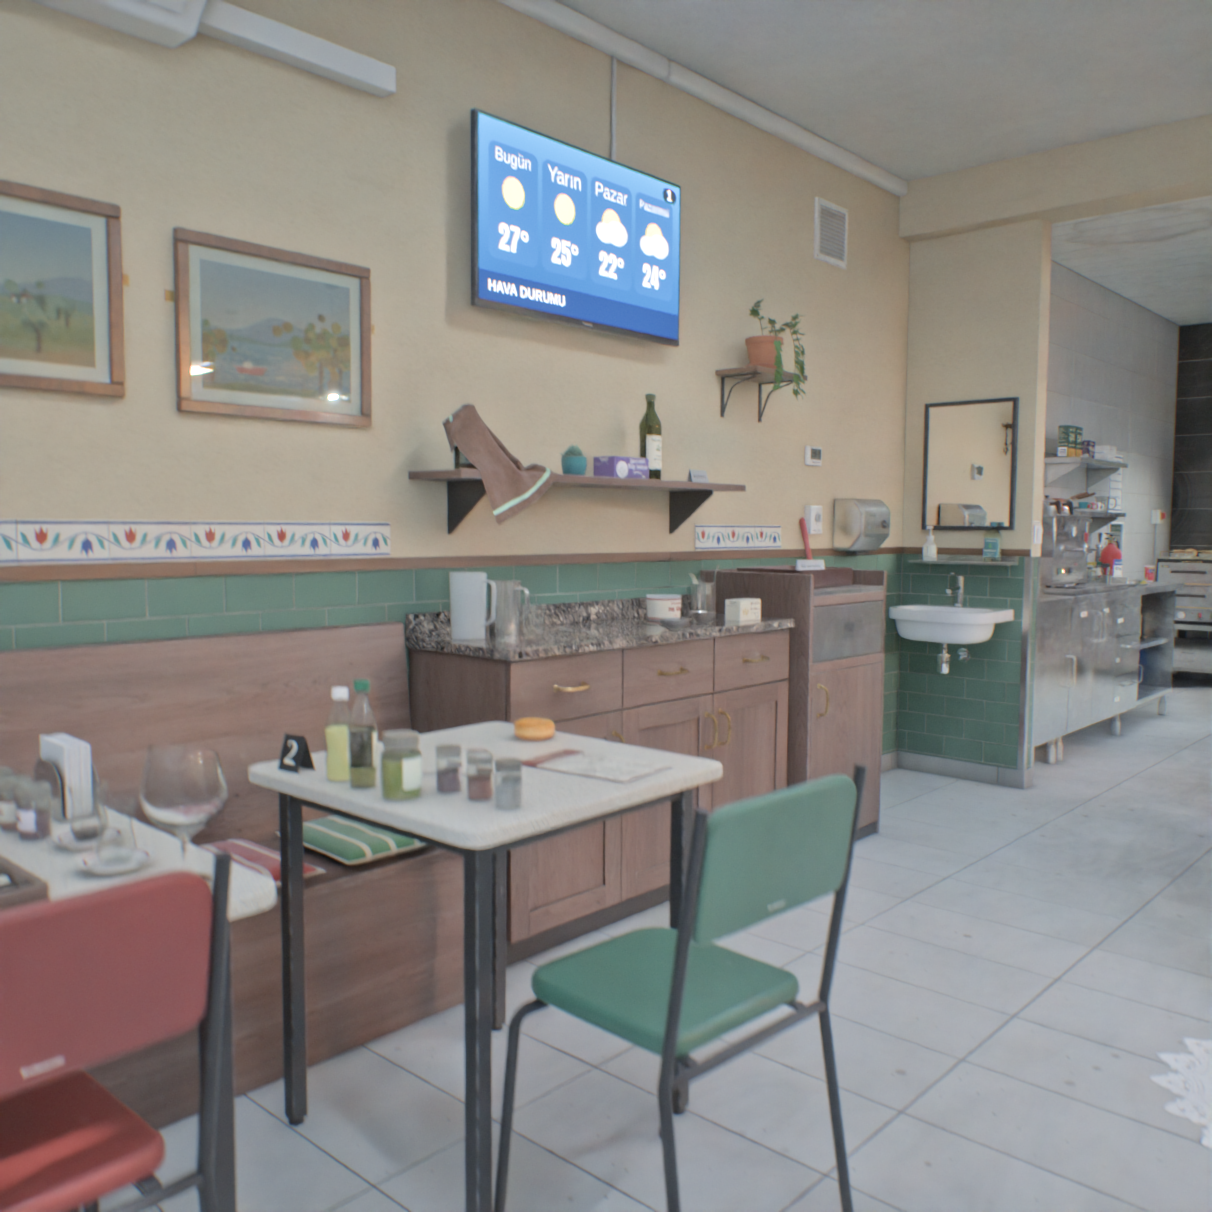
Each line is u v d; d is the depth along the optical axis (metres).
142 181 2.520
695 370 4.103
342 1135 2.160
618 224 3.613
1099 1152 2.115
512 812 1.817
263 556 2.798
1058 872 3.843
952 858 3.999
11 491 2.346
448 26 3.153
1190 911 3.456
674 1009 1.543
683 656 3.412
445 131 3.166
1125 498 8.000
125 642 2.514
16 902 1.331
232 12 2.596
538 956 3.067
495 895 2.579
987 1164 2.074
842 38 3.663
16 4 2.300
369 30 2.954
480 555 3.349
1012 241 4.971
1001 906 3.494
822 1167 2.063
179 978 1.261
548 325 3.518
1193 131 4.336
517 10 3.346
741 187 4.258
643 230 3.708
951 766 5.296
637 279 3.699
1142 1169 2.059
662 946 1.967
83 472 2.457
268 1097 2.301
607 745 2.376
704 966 1.879
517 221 3.278
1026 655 5.021
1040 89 4.075
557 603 3.585
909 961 3.047
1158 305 8.002
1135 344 7.983
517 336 3.420
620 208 3.616
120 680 2.481
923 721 5.389
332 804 1.939
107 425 2.491
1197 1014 2.721
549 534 3.573
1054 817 4.574
